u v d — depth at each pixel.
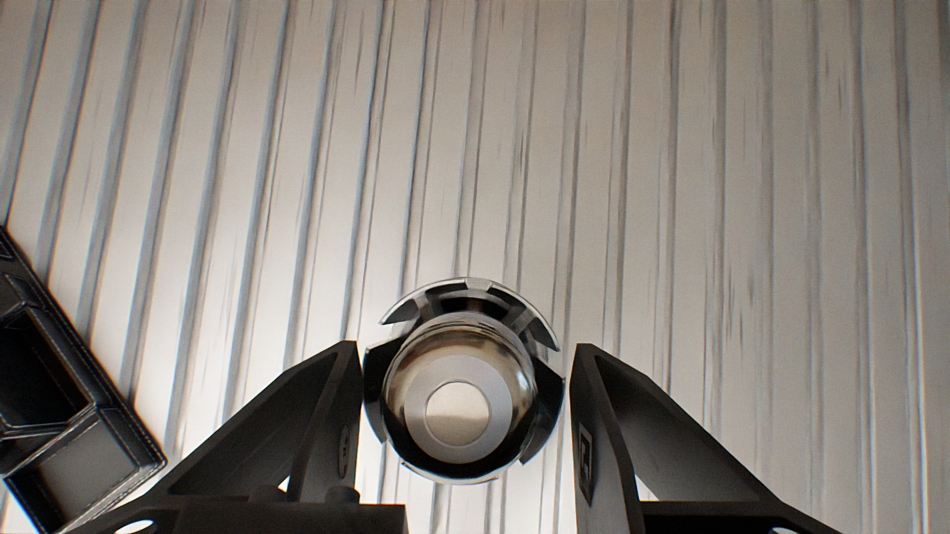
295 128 0.391
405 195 0.386
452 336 0.102
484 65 0.403
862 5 0.418
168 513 0.097
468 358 0.100
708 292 0.395
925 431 0.373
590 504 0.110
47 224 0.379
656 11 0.412
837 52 0.412
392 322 0.155
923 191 0.398
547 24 0.408
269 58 0.398
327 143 0.402
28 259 0.372
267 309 0.372
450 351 0.101
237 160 0.386
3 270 0.368
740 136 0.400
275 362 0.367
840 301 0.384
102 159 0.383
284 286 0.375
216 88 0.393
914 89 0.409
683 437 0.109
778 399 0.374
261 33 0.400
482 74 0.413
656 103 0.401
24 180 0.380
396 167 0.389
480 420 0.096
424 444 0.099
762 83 0.419
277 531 0.064
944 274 0.389
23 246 0.373
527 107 0.411
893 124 0.405
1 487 0.357
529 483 0.361
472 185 0.401
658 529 0.099
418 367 0.101
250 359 0.367
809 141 0.412
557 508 0.360
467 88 0.399
